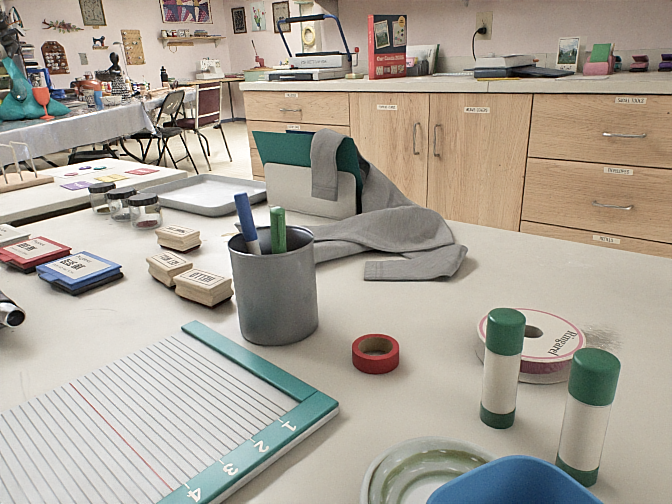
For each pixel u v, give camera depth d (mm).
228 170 4866
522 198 1847
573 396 288
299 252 442
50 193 995
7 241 743
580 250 651
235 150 5917
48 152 2677
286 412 369
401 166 2121
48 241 728
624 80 1537
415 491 296
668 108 1476
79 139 2969
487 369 343
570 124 1657
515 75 1922
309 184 826
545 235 1832
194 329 481
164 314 537
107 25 6677
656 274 575
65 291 603
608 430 347
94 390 405
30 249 698
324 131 759
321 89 2240
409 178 2116
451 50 2476
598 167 1647
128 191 846
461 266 620
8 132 2385
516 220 1881
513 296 540
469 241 699
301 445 347
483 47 2375
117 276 627
